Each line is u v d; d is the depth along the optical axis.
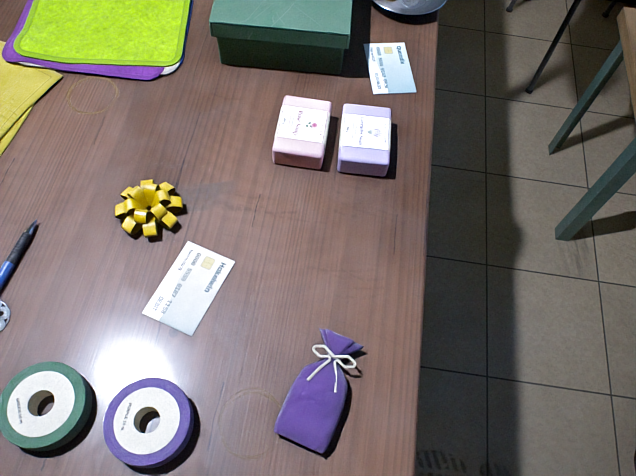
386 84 0.663
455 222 1.634
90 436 0.457
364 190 0.590
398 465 0.461
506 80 1.923
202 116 0.625
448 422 1.358
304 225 0.565
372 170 0.588
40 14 0.677
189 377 0.485
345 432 0.471
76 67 0.642
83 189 0.570
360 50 0.689
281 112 0.600
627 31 1.310
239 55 0.650
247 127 0.621
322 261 0.547
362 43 0.695
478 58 1.967
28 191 0.565
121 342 0.496
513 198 1.688
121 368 0.485
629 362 1.459
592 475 1.318
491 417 1.370
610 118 1.868
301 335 0.510
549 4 2.132
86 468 0.446
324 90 0.654
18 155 0.585
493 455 1.327
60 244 0.539
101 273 0.527
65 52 0.649
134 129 0.611
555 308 1.521
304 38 0.615
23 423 0.440
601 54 2.016
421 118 0.642
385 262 0.550
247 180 0.587
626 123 1.862
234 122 0.623
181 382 0.483
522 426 1.364
